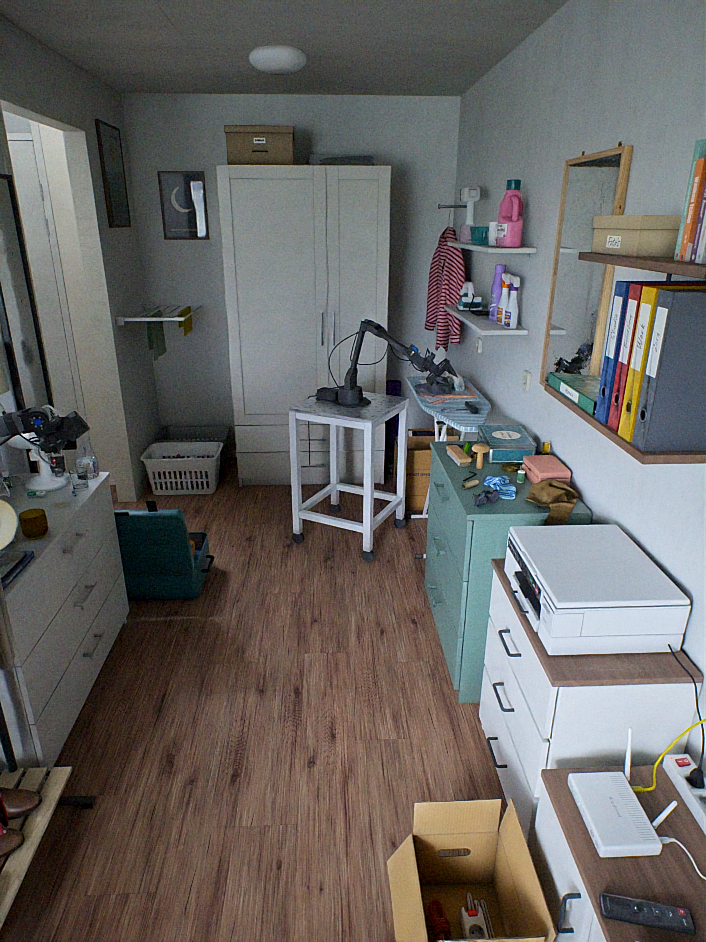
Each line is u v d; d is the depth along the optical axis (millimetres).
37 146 3558
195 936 1608
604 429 1432
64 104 3047
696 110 1510
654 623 1531
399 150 4113
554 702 1525
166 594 2998
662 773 1499
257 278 3796
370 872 1767
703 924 1177
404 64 3196
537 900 1406
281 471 4266
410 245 4338
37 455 2320
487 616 2242
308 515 3445
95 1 2282
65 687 2132
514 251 2628
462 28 2595
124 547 2779
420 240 4328
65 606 2142
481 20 2490
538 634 1626
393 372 4668
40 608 1955
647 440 1270
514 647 1795
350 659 2623
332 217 3679
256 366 3997
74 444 1920
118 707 2363
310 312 3886
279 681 2497
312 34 2683
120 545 2773
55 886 1728
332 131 4054
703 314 1179
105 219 3603
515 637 1784
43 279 3830
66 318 3918
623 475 1907
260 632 2794
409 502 3941
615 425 1402
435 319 4227
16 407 2524
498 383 3250
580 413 1564
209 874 1761
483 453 2600
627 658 1554
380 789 2024
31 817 1747
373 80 3563
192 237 4237
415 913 1484
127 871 1768
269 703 2384
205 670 2558
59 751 2077
